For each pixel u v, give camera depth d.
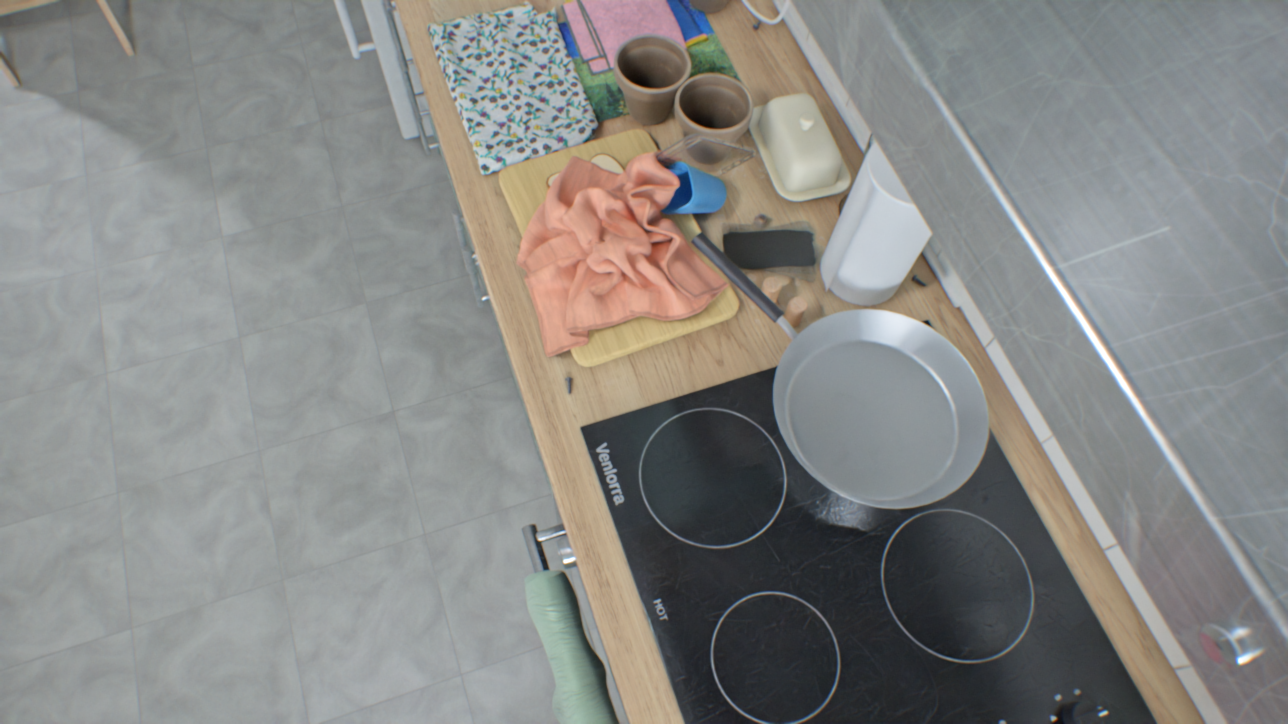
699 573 0.982
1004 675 0.945
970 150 0.313
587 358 1.086
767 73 1.336
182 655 1.779
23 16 2.551
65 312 2.121
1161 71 0.283
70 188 2.285
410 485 1.962
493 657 1.804
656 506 1.015
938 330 1.144
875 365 1.105
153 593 1.832
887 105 0.356
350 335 2.125
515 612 1.847
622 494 1.019
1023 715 0.927
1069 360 0.294
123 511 1.907
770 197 1.229
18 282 2.153
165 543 1.880
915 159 0.348
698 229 1.180
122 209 2.262
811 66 1.347
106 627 1.797
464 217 1.222
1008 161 0.306
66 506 1.907
